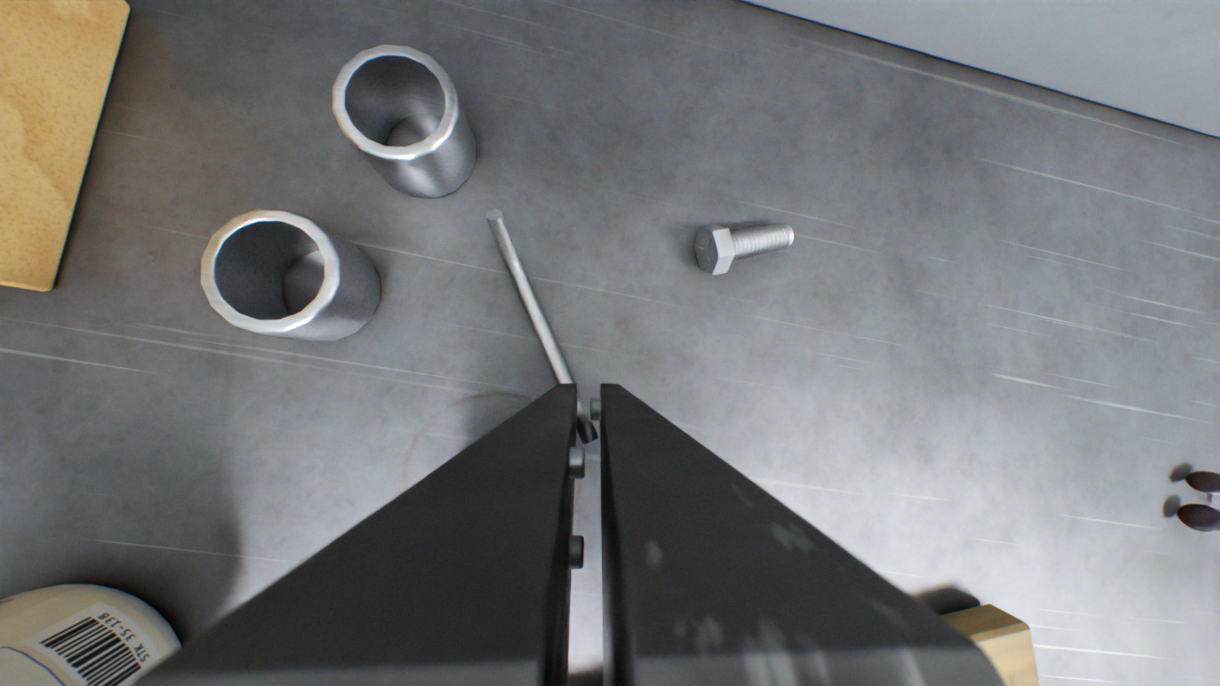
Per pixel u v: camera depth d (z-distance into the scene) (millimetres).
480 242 134
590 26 143
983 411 154
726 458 140
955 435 152
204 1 127
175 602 117
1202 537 163
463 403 130
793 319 146
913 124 157
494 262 134
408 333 129
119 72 123
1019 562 152
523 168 137
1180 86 155
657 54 146
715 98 147
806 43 153
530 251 136
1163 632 158
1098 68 153
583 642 131
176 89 125
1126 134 170
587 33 143
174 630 117
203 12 127
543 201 137
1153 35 138
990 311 157
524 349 134
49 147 111
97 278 119
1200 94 156
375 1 134
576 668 130
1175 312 168
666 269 141
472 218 134
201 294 122
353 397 126
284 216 103
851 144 153
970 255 157
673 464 60
